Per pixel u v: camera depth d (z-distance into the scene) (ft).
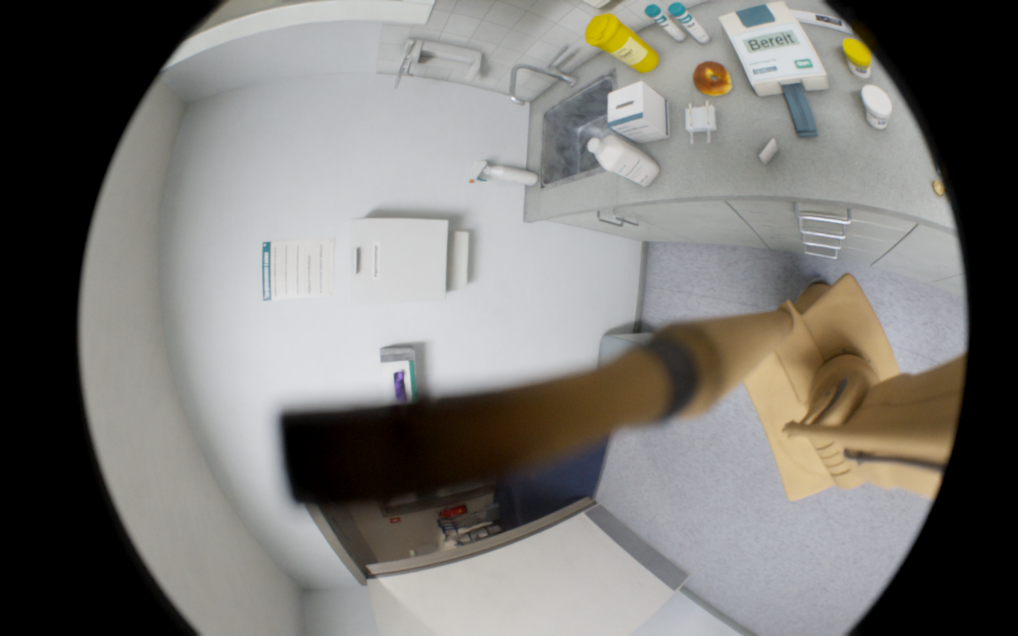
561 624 2.999
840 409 0.469
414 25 1.343
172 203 0.989
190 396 1.594
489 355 3.843
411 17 0.698
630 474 5.662
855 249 1.131
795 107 0.600
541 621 3.091
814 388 0.819
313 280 2.459
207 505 1.344
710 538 3.506
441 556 4.666
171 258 1.190
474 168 2.863
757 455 3.051
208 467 1.728
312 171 2.112
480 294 3.569
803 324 1.019
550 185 2.966
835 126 0.444
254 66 0.872
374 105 2.208
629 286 5.002
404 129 2.509
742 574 2.565
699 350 0.360
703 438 4.068
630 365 0.281
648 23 1.191
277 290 2.235
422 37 1.562
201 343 1.689
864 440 0.179
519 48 1.902
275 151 1.756
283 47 0.886
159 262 1.049
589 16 1.286
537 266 3.898
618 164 1.580
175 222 1.111
